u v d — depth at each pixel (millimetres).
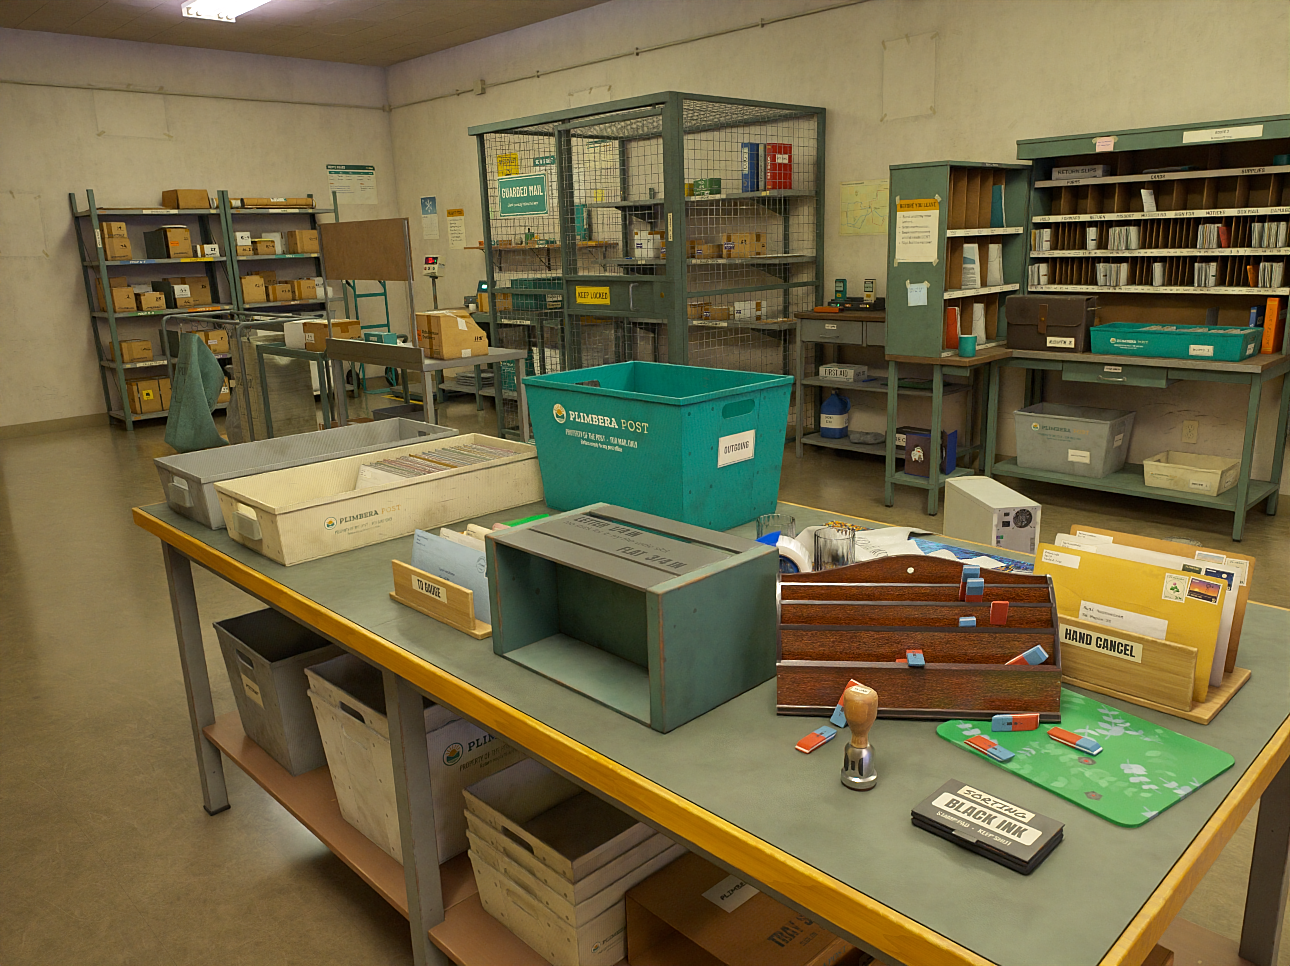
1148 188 4553
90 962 1938
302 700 2106
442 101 8721
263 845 2299
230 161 8444
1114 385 5001
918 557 1190
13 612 3866
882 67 5582
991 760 1063
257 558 1857
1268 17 4229
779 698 1185
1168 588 1185
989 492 3774
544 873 1499
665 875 1560
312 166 8954
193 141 8211
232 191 8495
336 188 9145
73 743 2811
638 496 1904
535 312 6322
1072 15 4798
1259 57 4281
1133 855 902
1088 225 4762
